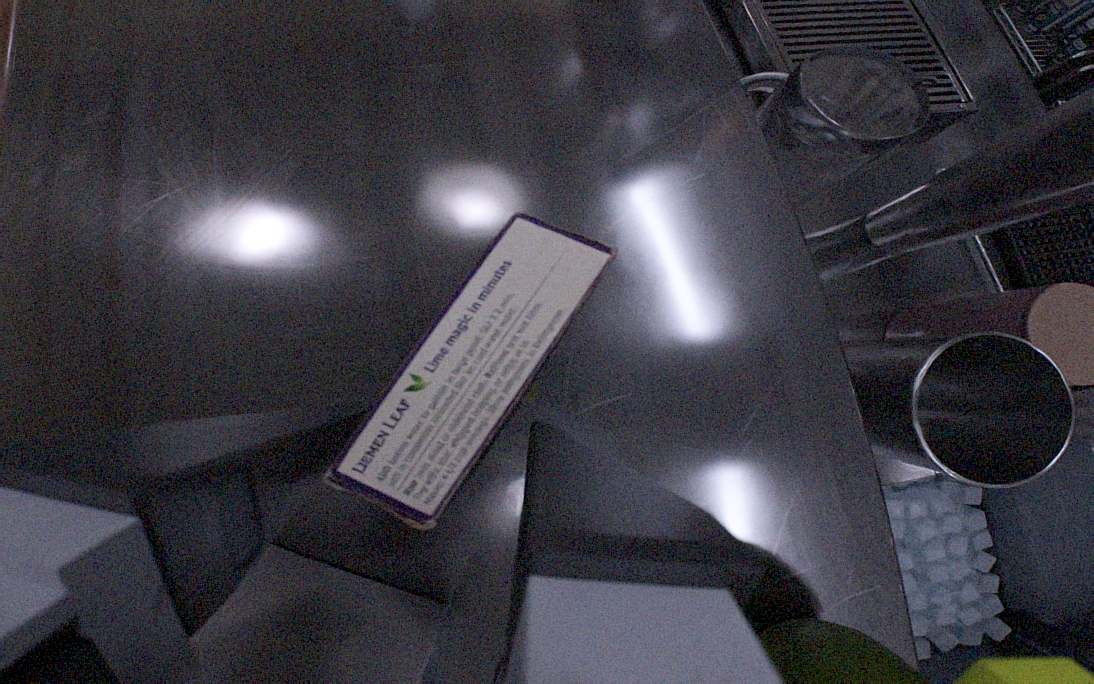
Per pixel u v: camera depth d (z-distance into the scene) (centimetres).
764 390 13.9
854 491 13.4
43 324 14.7
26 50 16.8
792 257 14.6
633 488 5.3
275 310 14.6
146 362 14.4
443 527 13.4
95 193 15.5
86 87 16.3
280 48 16.3
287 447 5.8
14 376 14.4
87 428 14.0
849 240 30.1
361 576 13.2
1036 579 32.8
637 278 14.6
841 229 30.2
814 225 30.3
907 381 16.5
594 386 14.0
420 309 14.5
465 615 13.0
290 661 8.7
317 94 15.9
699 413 13.9
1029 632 33.8
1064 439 15.5
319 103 15.8
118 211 15.3
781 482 13.5
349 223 15.0
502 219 14.9
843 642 9.8
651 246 14.7
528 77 15.8
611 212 14.9
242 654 8.5
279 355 14.3
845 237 30.1
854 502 13.3
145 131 15.8
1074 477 29.1
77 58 16.6
